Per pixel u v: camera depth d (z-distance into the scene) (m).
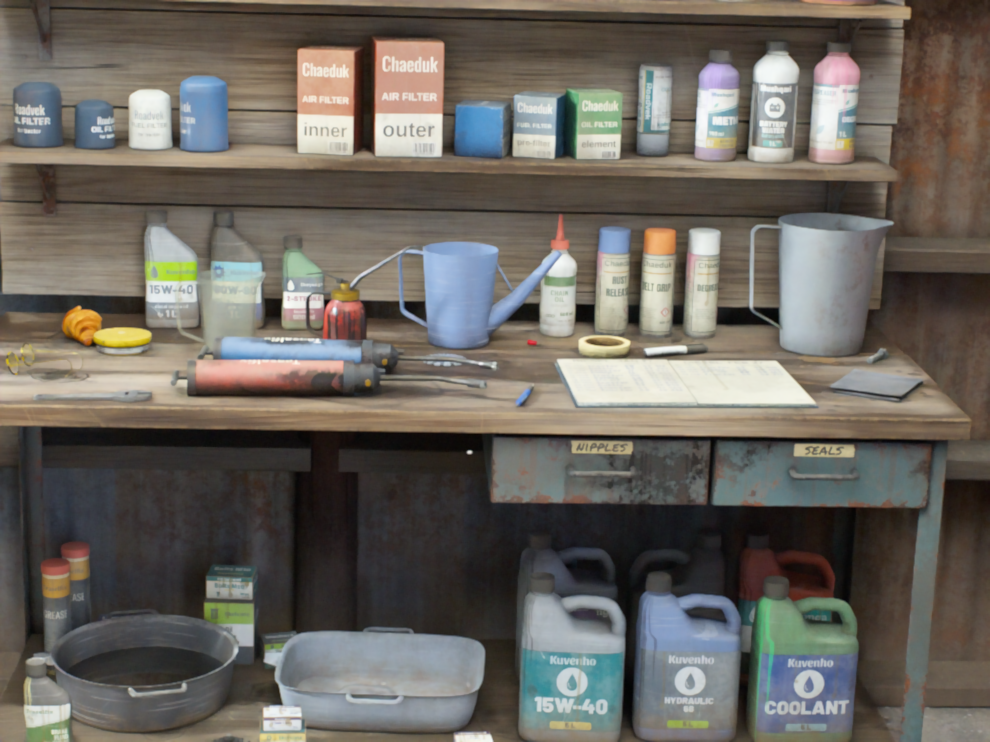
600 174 3.696
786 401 3.391
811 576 3.924
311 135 3.705
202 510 4.233
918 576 3.442
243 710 3.733
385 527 4.251
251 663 3.945
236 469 4.039
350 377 3.348
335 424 3.297
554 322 3.839
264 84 3.817
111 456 4.021
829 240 3.675
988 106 4.083
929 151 4.092
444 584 4.301
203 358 3.496
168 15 3.776
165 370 3.516
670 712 3.624
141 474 4.194
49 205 3.852
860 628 4.350
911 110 4.069
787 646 3.588
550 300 3.831
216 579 3.919
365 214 3.890
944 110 4.068
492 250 3.769
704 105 3.747
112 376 3.462
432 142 3.708
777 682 3.605
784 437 3.586
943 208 4.132
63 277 3.897
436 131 3.703
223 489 4.211
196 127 3.684
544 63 3.830
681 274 3.948
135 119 3.696
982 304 4.185
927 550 3.430
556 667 3.582
